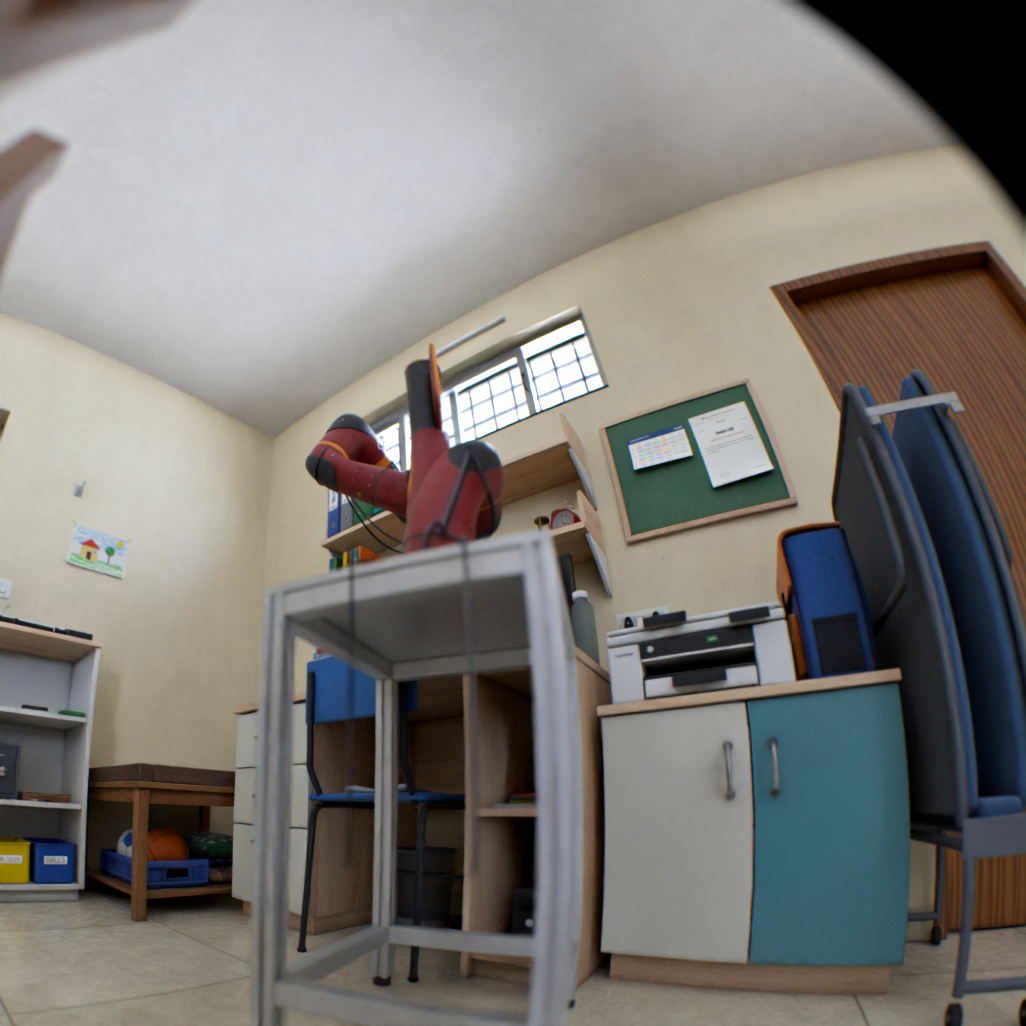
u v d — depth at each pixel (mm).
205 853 1945
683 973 865
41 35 67
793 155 693
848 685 656
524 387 1842
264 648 779
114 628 2277
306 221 1558
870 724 625
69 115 941
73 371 2138
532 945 900
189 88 925
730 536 1204
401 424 2356
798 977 685
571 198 1283
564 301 1627
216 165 1270
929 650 504
